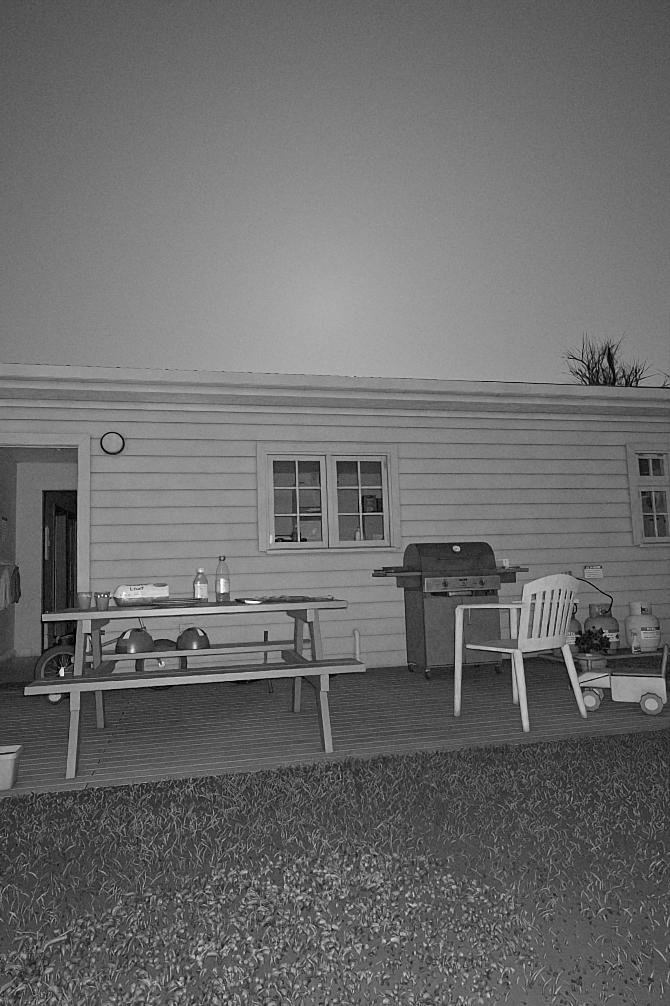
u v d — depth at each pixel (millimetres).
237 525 5680
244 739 3405
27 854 2042
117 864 1916
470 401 5843
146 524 5508
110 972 1389
